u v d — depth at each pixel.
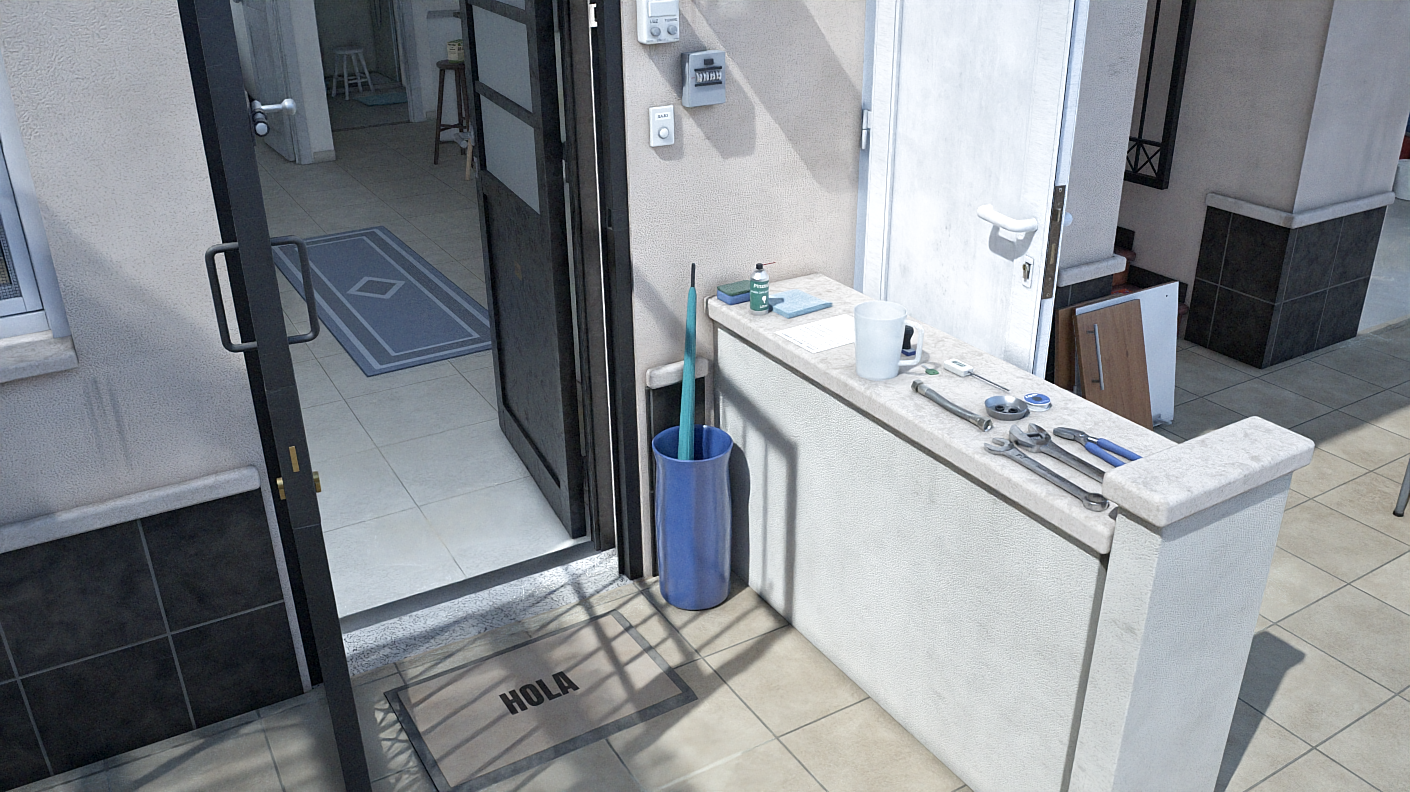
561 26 2.617
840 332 2.581
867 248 2.972
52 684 2.305
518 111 2.924
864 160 2.922
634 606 2.937
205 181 2.121
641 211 2.637
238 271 2.223
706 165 2.683
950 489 2.172
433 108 8.803
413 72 8.610
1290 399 4.033
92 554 2.254
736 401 2.844
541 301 3.087
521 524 3.313
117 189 2.047
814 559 2.682
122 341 2.147
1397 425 3.832
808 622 2.776
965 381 2.331
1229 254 4.286
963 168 2.526
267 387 1.510
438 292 5.145
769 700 2.597
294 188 6.943
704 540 2.815
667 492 2.785
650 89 2.535
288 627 2.543
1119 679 1.858
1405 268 5.361
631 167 2.582
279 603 2.510
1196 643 1.901
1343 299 4.414
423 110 8.768
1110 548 1.817
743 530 2.969
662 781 2.366
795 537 2.738
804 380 2.543
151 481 2.272
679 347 2.835
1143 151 4.535
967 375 2.353
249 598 2.468
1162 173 4.364
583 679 2.654
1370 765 2.365
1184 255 4.476
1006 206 2.401
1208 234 4.348
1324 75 3.831
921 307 2.796
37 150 1.956
